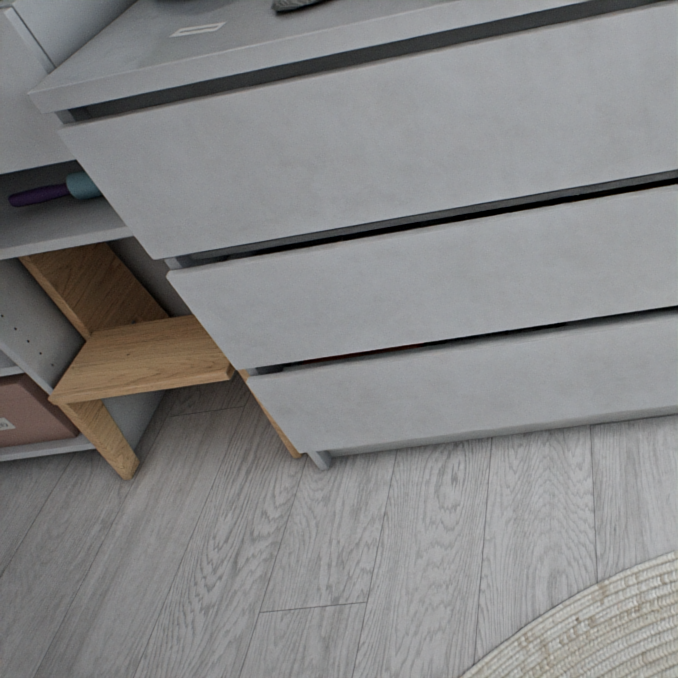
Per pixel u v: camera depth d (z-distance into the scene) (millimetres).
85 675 1159
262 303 1041
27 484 1509
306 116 833
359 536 1248
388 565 1194
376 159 874
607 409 1218
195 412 1568
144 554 1313
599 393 1189
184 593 1235
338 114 831
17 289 1290
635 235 958
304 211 927
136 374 1278
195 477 1427
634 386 1177
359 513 1283
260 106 824
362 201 917
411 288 1022
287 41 771
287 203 918
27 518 1438
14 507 1468
